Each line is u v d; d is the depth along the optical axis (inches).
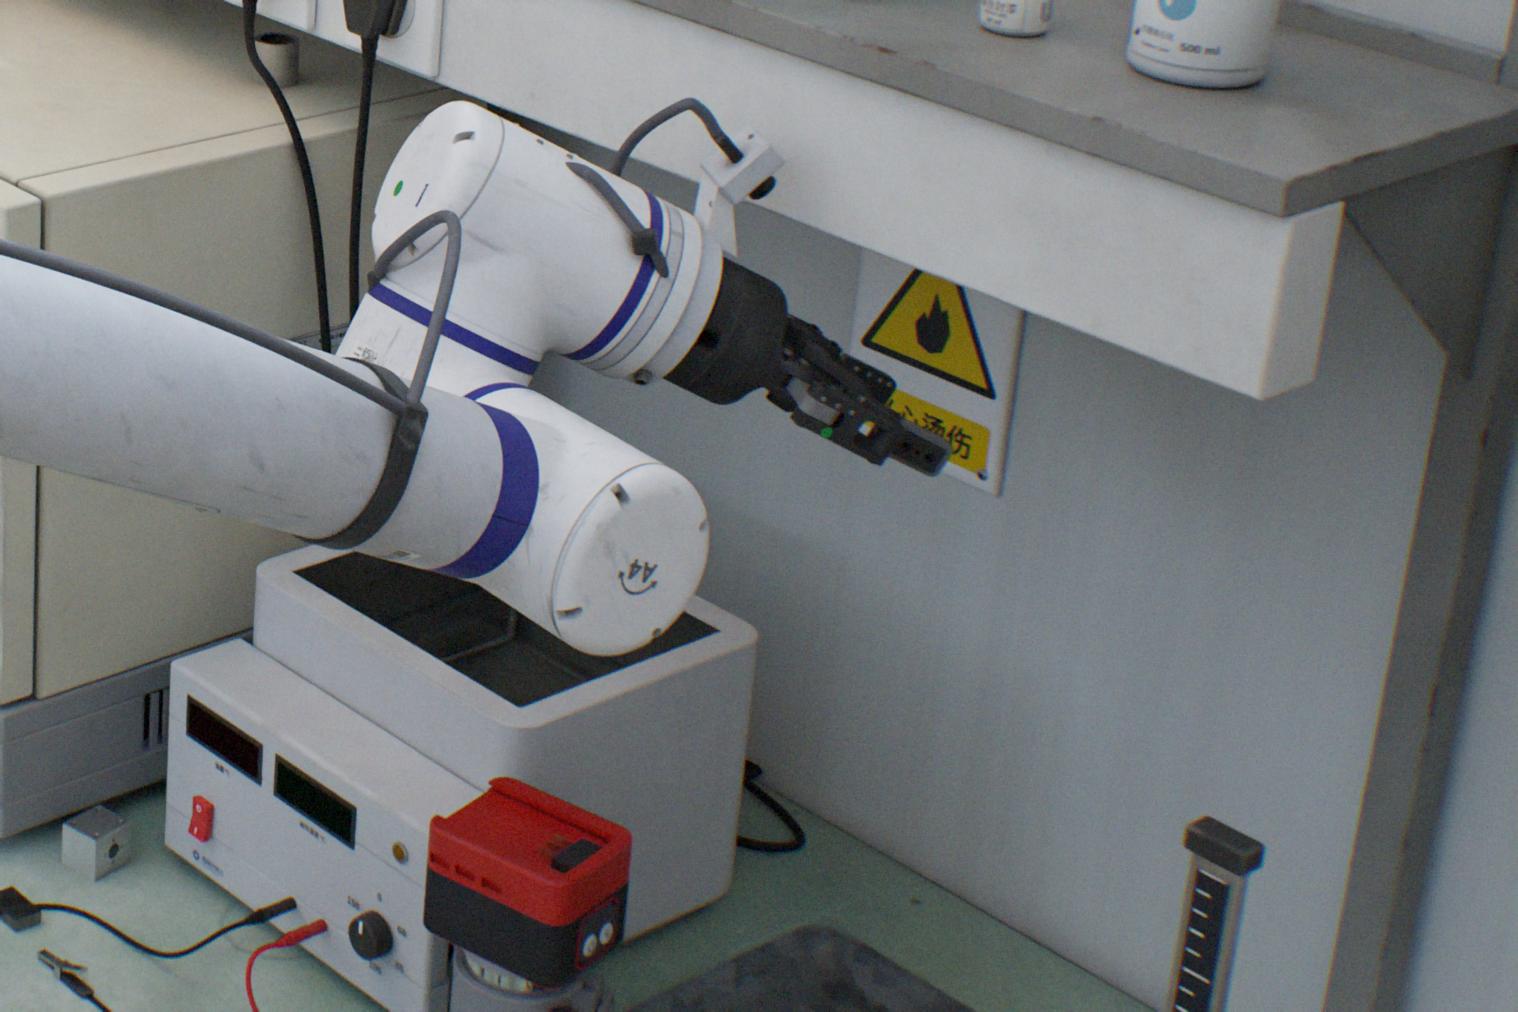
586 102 69.80
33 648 77.25
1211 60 59.70
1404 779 65.77
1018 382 74.33
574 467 58.02
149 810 81.15
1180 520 71.23
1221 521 70.31
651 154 68.42
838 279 78.43
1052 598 74.71
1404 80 61.09
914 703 79.01
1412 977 68.43
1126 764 73.82
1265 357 56.46
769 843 80.11
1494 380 62.34
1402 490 66.36
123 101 80.19
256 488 53.72
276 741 73.64
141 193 74.82
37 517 76.11
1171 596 71.83
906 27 63.57
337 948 73.17
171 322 52.49
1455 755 66.51
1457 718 66.30
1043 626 75.10
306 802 73.02
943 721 78.32
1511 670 65.04
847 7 64.88
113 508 77.35
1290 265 55.90
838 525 80.02
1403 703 65.44
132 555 78.25
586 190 62.74
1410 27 62.78
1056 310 60.12
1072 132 58.64
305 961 74.74
